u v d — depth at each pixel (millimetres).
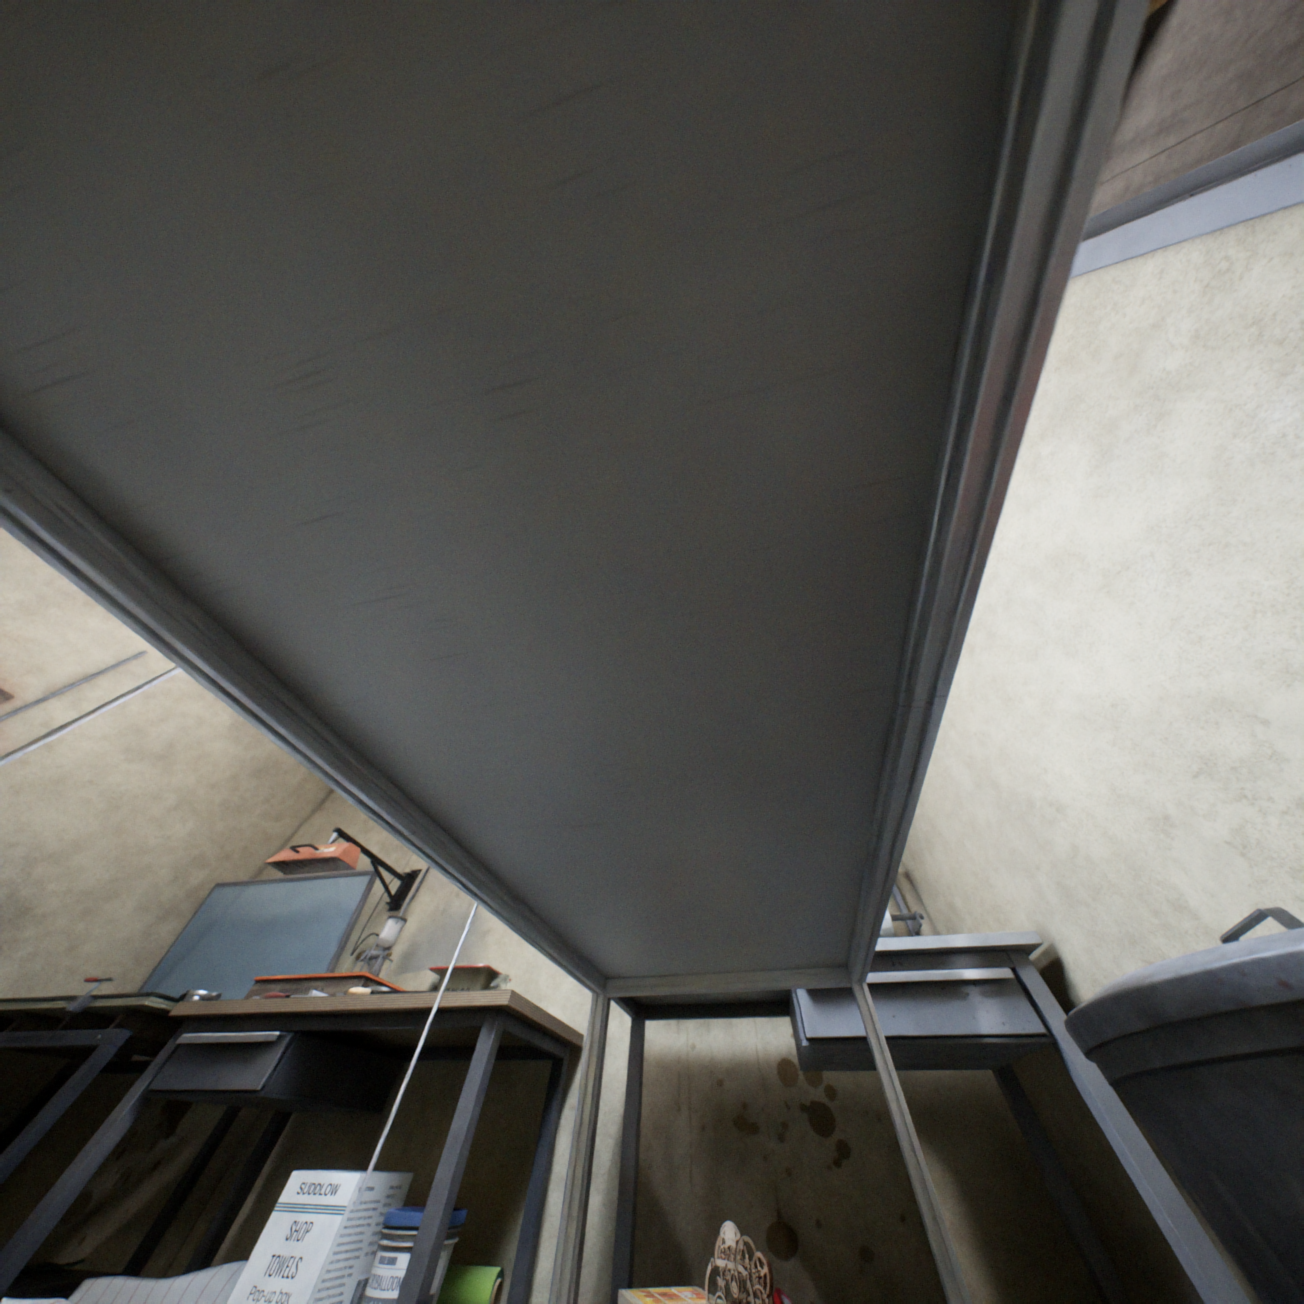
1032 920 1073
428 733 446
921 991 1000
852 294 217
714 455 267
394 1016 1200
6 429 264
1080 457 754
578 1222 734
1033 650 933
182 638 332
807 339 229
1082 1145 1015
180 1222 1388
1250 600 549
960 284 214
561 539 304
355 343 233
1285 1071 273
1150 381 626
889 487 278
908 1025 954
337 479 280
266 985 1436
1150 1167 736
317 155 189
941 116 180
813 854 605
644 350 233
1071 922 942
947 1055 1025
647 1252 1156
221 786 2510
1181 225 554
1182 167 3100
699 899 714
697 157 188
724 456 267
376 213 201
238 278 216
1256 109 2690
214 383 246
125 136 187
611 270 212
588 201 197
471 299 220
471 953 1947
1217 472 563
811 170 190
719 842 587
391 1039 1499
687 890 691
